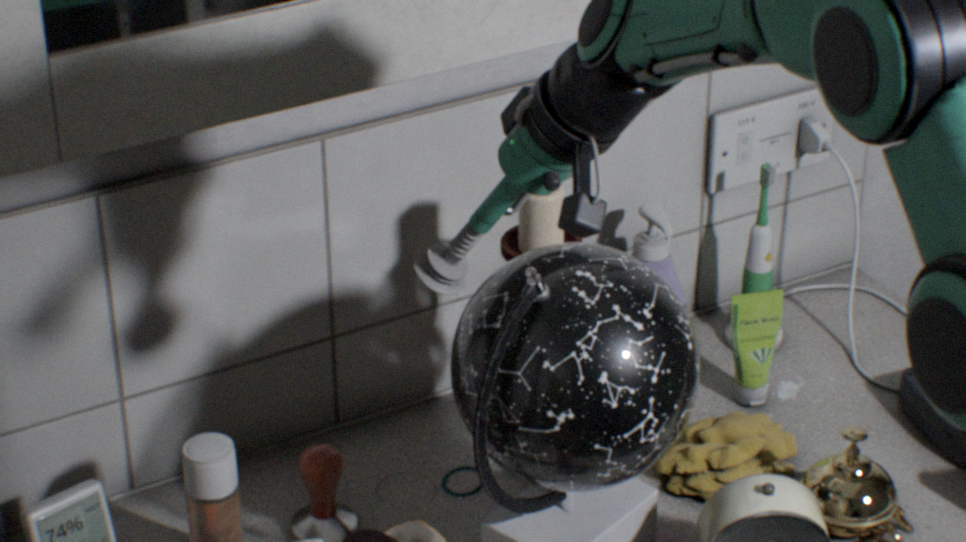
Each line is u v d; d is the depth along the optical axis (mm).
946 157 1024
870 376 1969
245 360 1821
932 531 1769
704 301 2078
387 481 1835
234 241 1756
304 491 1823
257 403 1850
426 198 1839
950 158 1023
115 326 1735
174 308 1757
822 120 2028
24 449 1747
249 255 1770
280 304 1811
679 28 1242
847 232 2138
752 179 2018
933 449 1873
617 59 1323
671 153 1963
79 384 1744
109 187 1674
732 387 1962
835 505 1727
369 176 1796
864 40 1029
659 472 1824
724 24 1187
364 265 1839
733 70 1954
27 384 1718
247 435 1861
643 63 1299
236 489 1686
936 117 1026
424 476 1841
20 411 1727
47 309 1694
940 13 1021
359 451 1875
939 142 1026
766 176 1931
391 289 1867
